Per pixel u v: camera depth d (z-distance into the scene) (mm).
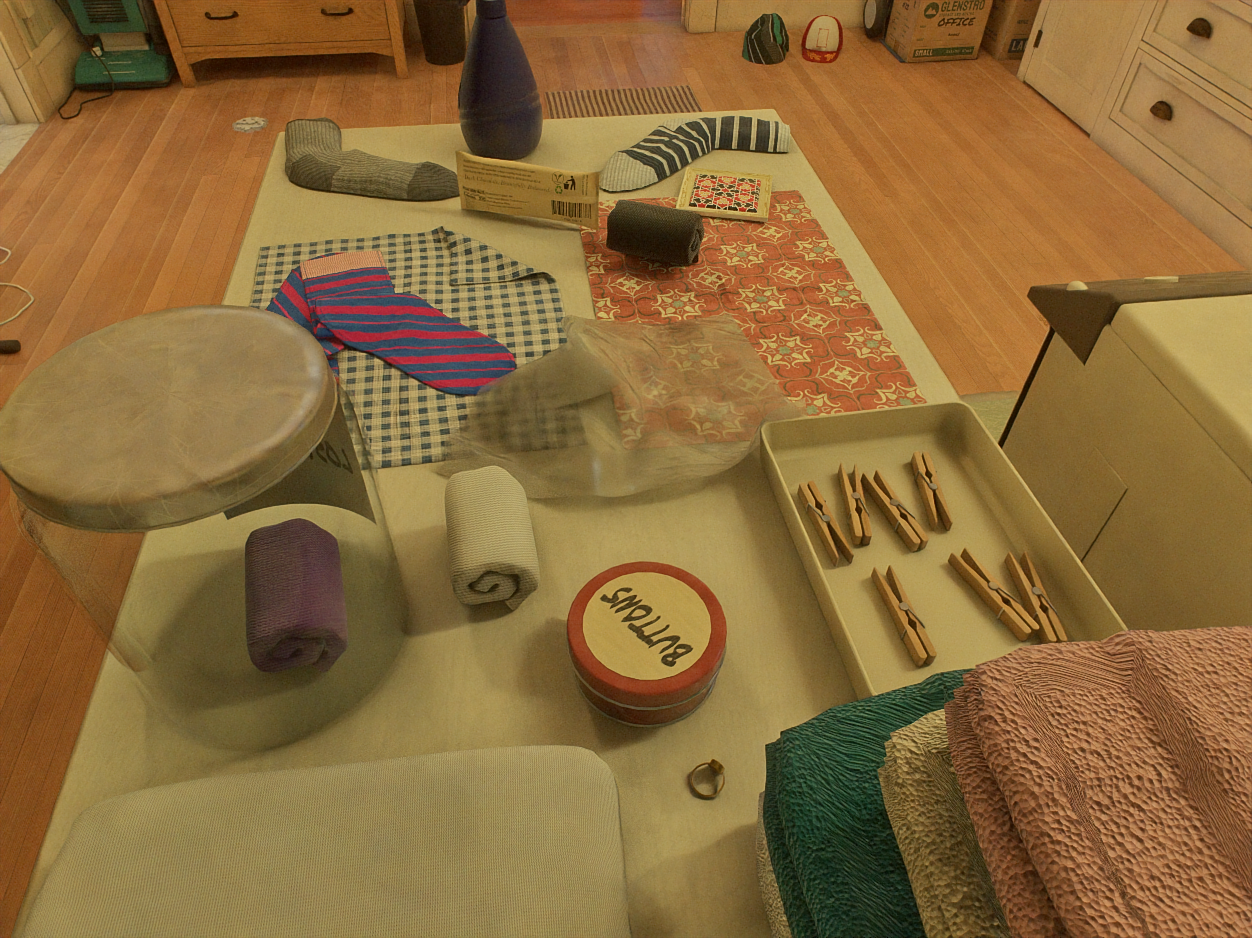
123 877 390
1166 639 244
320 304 769
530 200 888
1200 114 2629
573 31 3832
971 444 652
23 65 2990
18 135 3015
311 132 1016
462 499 555
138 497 351
